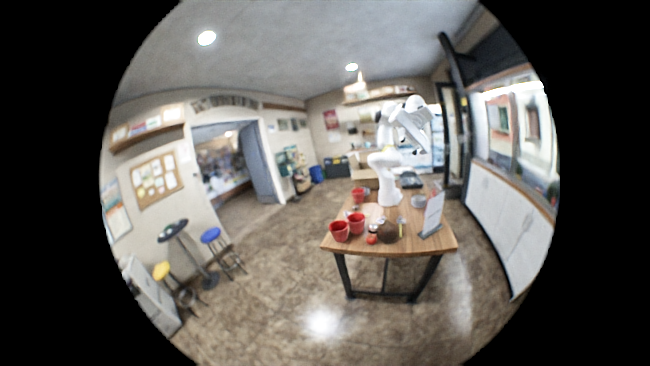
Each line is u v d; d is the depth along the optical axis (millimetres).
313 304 919
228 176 4855
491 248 614
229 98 1904
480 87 651
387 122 868
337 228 754
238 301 850
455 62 872
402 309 660
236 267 1407
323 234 2041
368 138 4198
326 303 920
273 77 2233
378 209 916
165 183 905
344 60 2125
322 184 4431
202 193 1532
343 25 1037
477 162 1139
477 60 598
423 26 743
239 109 2193
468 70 983
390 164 832
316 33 1173
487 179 914
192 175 1379
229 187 4867
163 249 634
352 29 1132
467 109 1115
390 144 859
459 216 1425
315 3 573
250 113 2483
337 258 746
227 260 1530
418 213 737
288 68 2053
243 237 2181
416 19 646
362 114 3985
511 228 354
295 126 4032
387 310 706
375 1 508
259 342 407
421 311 553
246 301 879
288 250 1778
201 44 477
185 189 1244
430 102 2982
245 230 2428
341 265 762
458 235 1137
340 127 4417
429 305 569
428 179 2977
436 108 2560
